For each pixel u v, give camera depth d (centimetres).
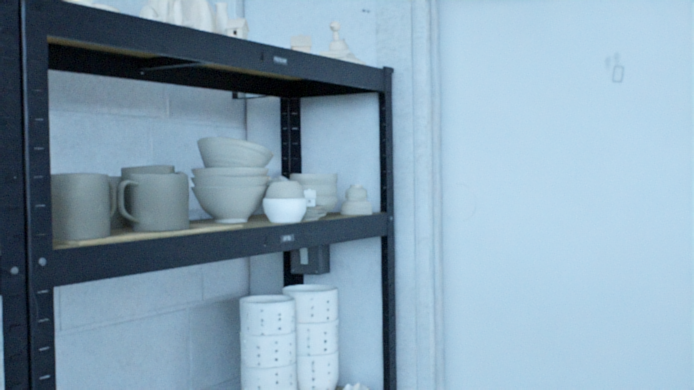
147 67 168.0
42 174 112.4
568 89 189.9
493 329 200.5
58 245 120.4
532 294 195.5
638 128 182.6
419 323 203.6
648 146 181.7
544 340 194.4
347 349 213.0
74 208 122.8
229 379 220.7
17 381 108.9
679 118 178.4
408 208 202.8
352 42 209.6
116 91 186.2
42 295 112.2
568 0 189.3
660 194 180.8
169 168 157.8
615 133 185.1
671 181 179.6
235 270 222.9
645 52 181.4
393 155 204.4
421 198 202.3
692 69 176.8
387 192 199.1
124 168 156.3
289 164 216.7
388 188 199.5
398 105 203.3
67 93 174.3
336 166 213.0
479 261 201.8
